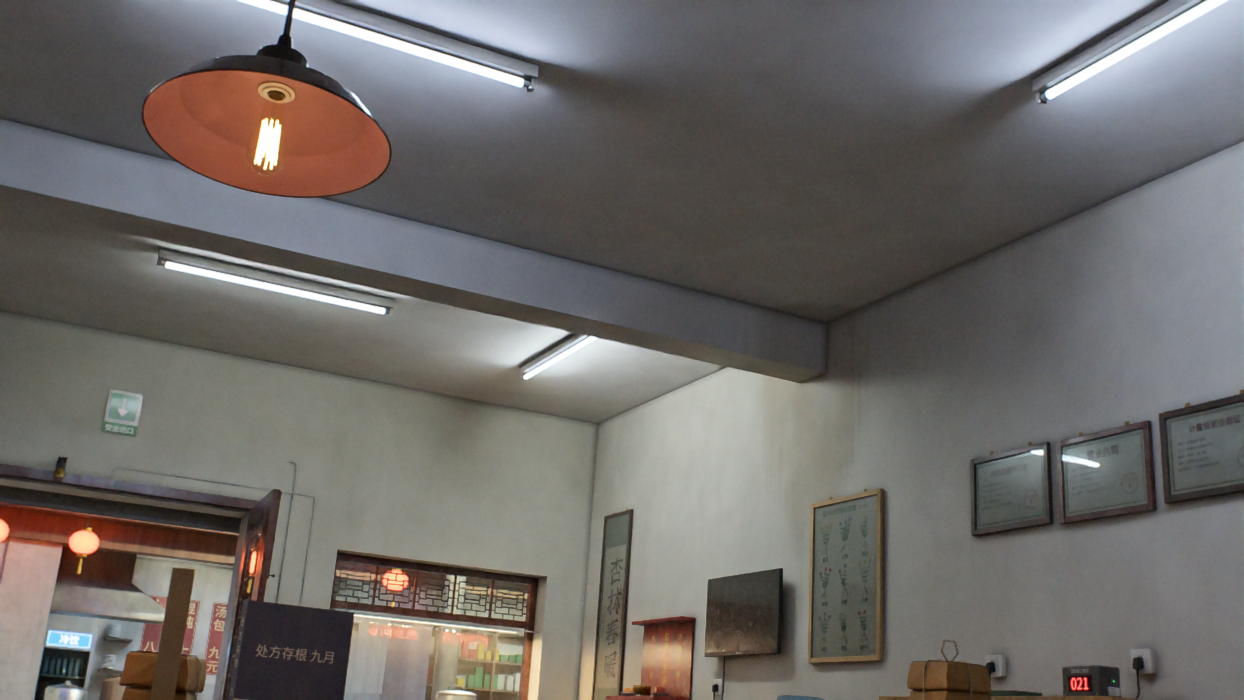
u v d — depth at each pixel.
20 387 7.286
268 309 6.976
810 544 6.270
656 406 8.209
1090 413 4.792
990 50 3.944
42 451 7.257
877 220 5.261
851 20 3.837
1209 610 4.144
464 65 4.109
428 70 4.306
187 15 4.063
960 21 3.801
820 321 6.545
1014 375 5.214
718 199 5.167
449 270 5.624
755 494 6.882
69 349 7.465
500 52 4.160
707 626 6.919
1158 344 4.559
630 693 7.404
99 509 7.616
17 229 6.037
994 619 5.039
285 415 7.976
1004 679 4.923
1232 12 3.654
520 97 4.447
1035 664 4.792
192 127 1.972
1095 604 4.586
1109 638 4.497
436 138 4.802
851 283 5.986
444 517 8.304
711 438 7.455
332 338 7.427
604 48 4.092
